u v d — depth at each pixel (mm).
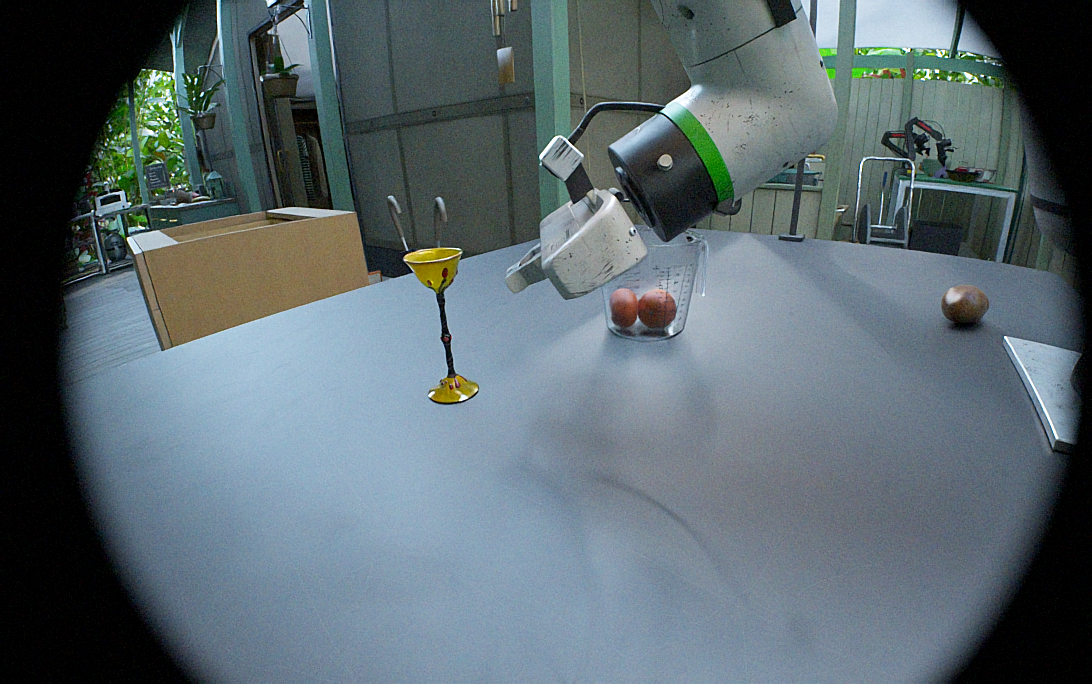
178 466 348
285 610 231
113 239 5292
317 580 252
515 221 1980
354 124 2437
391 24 2012
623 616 231
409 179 2317
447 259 390
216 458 361
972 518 271
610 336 592
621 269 326
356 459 363
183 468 346
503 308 712
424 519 301
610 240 318
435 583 253
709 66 329
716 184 352
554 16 1339
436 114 2038
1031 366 441
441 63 1926
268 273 1213
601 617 231
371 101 2297
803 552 263
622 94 2066
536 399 446
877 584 236
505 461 357
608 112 1995
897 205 3218
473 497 320
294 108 4137
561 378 486
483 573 259
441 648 215
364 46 2185
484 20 1709
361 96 2331
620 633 222
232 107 2998
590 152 1950
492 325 643
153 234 1283
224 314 1146
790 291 755
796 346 546
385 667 204
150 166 5741
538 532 289
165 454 363
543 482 333
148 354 2576
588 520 297
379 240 2659
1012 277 836
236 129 3064
